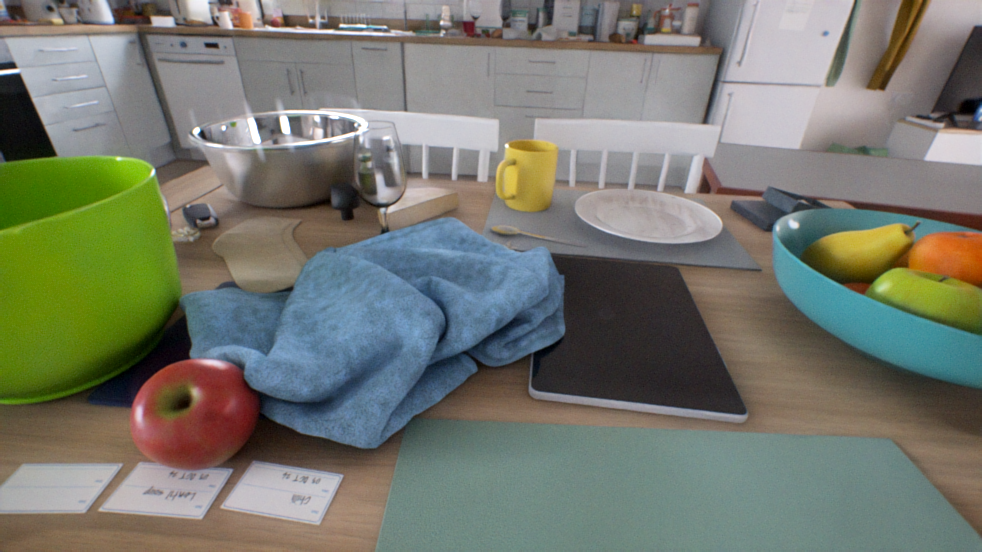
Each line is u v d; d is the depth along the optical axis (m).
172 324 0.430
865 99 3.376
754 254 0.603
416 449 0.310
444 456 0.306
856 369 0.404
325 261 0.442
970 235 0.391
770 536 0.264
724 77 2.817
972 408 0.366
